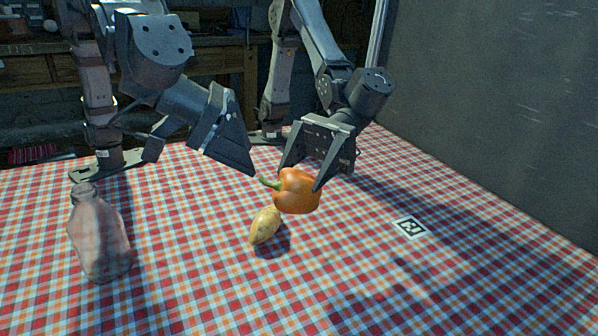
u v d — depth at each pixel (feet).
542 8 2.227
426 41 3.119
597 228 2.175
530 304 1.837
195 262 1.924
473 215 2.520
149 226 2.151
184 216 2.263
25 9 5.262
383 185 2.790
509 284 1.953
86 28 1.880
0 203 2.223
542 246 2.268
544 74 2.308
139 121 7.674
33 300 1.625
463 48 2.800
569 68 2.158
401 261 2.054
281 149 3.205
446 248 2.184
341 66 2.114
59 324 1.532
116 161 2.619
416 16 3.153
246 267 1.922
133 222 2.171
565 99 2.210
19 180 2.462
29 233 2.010
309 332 1.603
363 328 1.642
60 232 2.040
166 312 1.634
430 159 3.262
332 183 2.758
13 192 2.335
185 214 2.281
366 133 3.682
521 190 2.595
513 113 2.548
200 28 6.308
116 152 2.592
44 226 2.072
